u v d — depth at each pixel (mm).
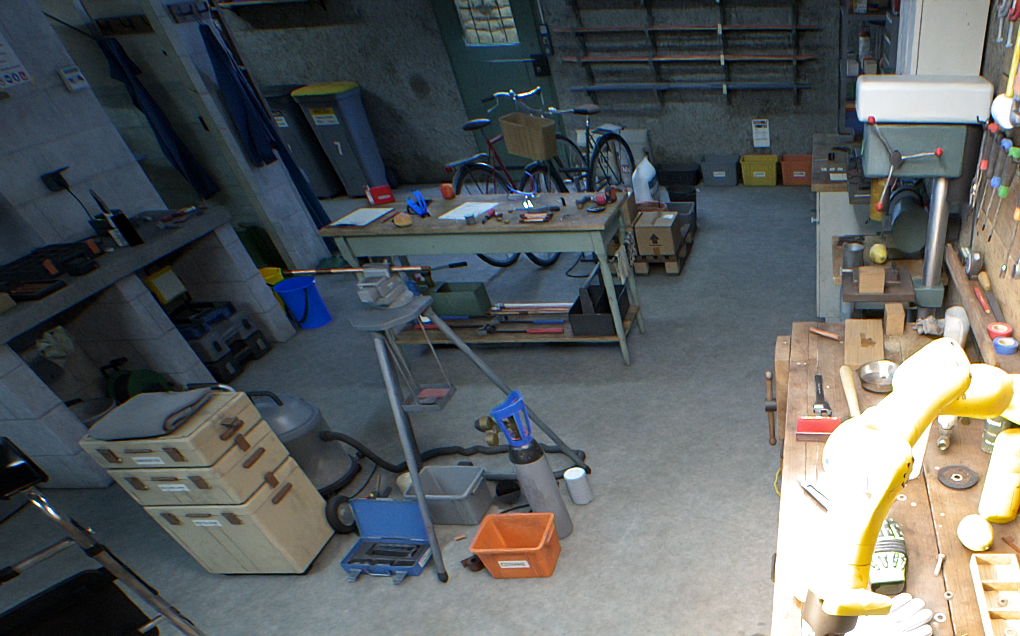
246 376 3738
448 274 4814
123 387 3165
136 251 3053
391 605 2460
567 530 2716
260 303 3848
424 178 6575
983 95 1797
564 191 4807
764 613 2438
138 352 3268
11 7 2812
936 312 2851
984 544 1334
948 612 1258
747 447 3197
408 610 2442
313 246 4845
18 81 2870
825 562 743
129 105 4101
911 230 2485
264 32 5599
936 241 2154
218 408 2148
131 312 3101
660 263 4932
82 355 3244
